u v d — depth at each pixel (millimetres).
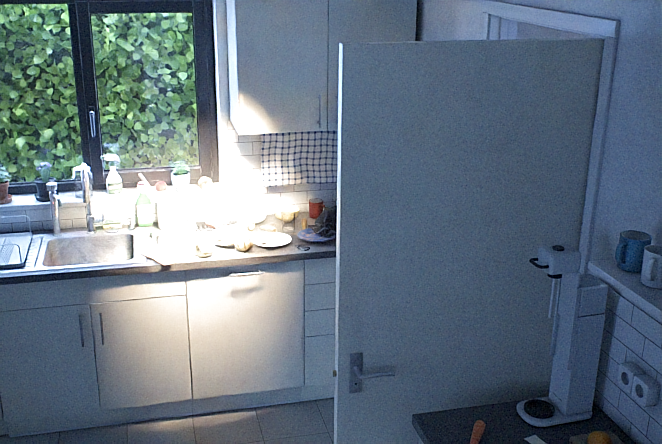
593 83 2470
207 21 4182
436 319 2624
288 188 4407
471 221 2532
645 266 2035
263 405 4229
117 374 3899
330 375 4191
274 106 3881
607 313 2518
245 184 4341
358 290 2519
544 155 2514
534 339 2746
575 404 2516
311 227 4190
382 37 3893
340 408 2652
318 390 4281
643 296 1987
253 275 3894
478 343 2696
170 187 4397
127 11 4052
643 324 2337
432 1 3794
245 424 4067
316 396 4291
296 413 4166
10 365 3753
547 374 2811
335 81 3912
